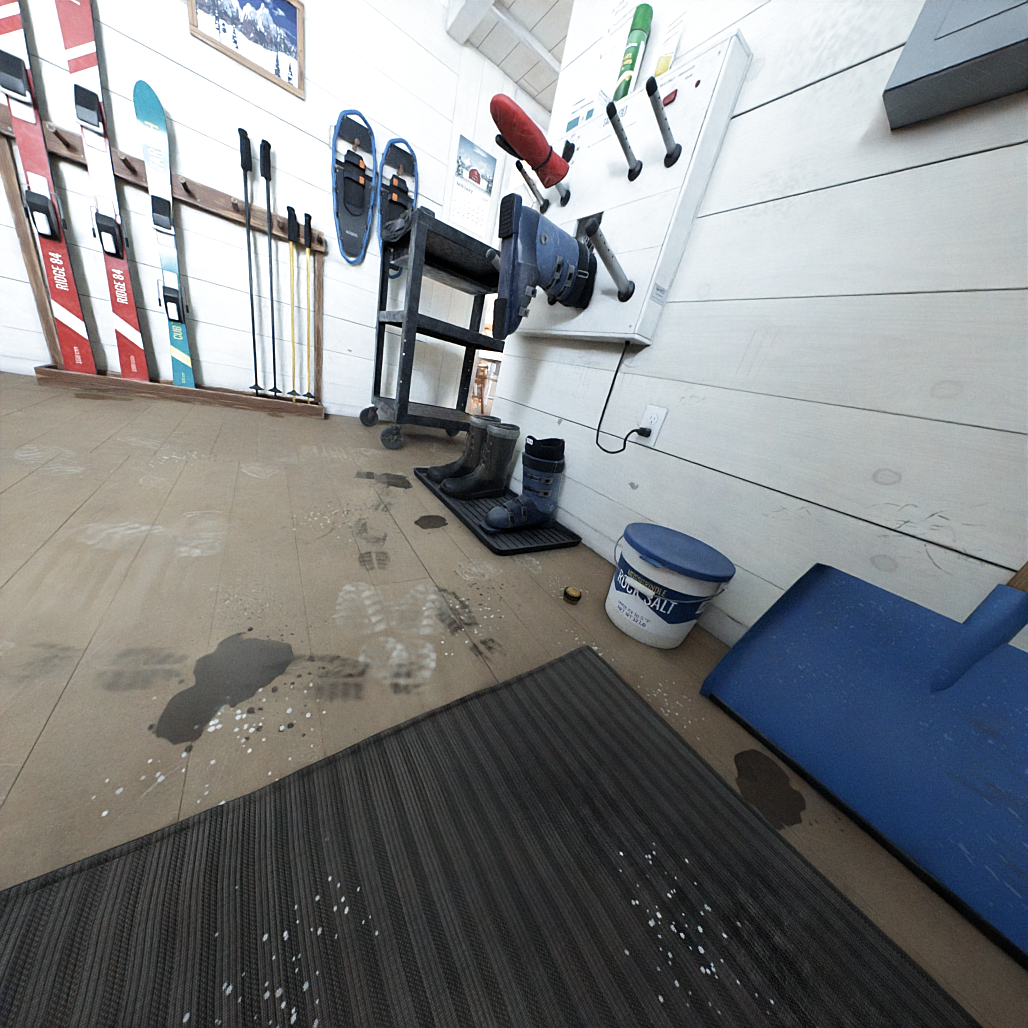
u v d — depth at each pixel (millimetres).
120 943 274
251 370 2004
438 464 1786
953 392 572
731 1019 309
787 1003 327
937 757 478
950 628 494
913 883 457
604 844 410
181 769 390
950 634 493
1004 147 529
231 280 1801
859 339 660
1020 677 445
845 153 668
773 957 354
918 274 598
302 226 1800
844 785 527
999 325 534
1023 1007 368
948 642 492
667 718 614
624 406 1103
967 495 565
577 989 305
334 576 764
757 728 618
